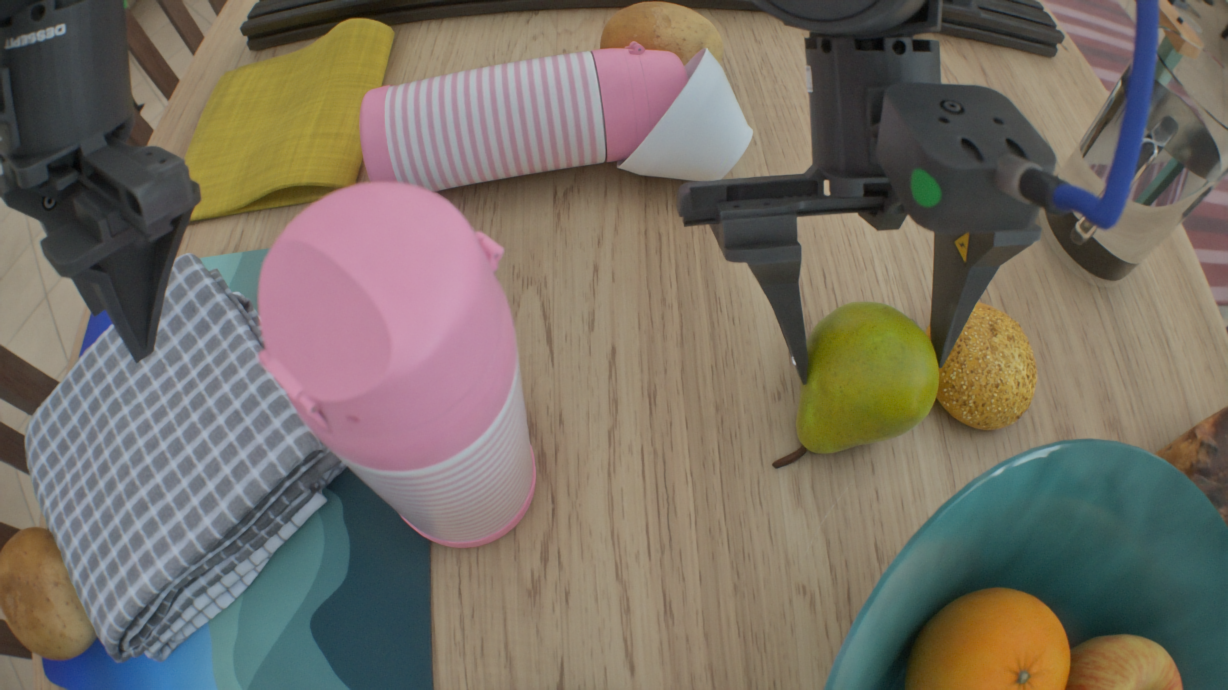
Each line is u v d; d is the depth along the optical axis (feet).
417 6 1.516
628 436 1.061
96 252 0.485
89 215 0.484
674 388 1.098
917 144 0.526
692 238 1.231
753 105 1.399
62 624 0.706
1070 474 0.714
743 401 1.088
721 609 0.939
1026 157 0.505
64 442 0.781
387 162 1.099
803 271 1.203
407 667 0.875
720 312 1.162
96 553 0.705
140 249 0.621
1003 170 0.487
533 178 1.294
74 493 0.742
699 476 1.032
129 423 0.805
